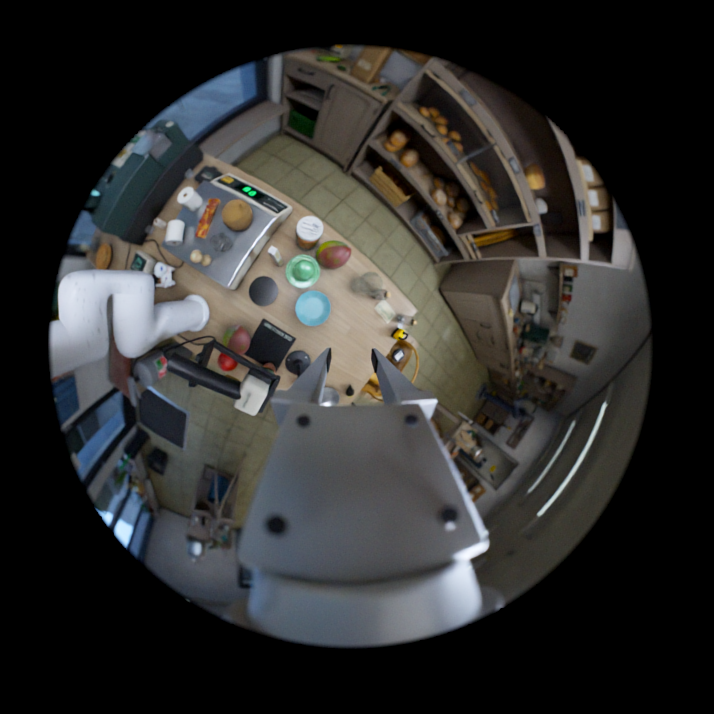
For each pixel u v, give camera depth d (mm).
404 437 54
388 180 941
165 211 205
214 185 209
